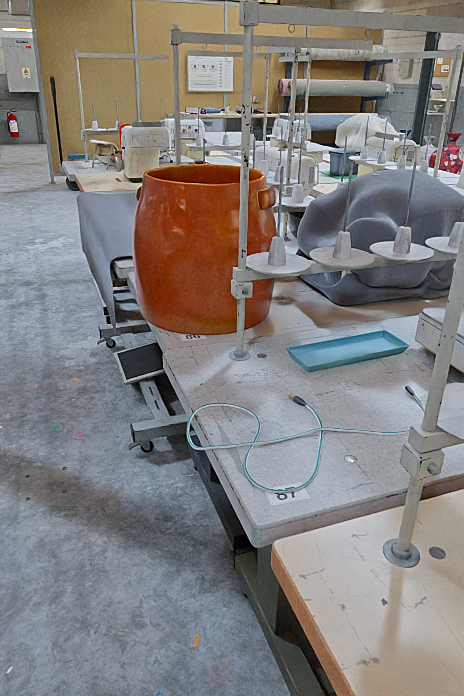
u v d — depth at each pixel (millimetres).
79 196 2595
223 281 1212
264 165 2106
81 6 6179
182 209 1165
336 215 1538
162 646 1391
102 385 2533
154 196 1195
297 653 1251
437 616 627
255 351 1192
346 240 1125
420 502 795
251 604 1410
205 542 1701
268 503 772
